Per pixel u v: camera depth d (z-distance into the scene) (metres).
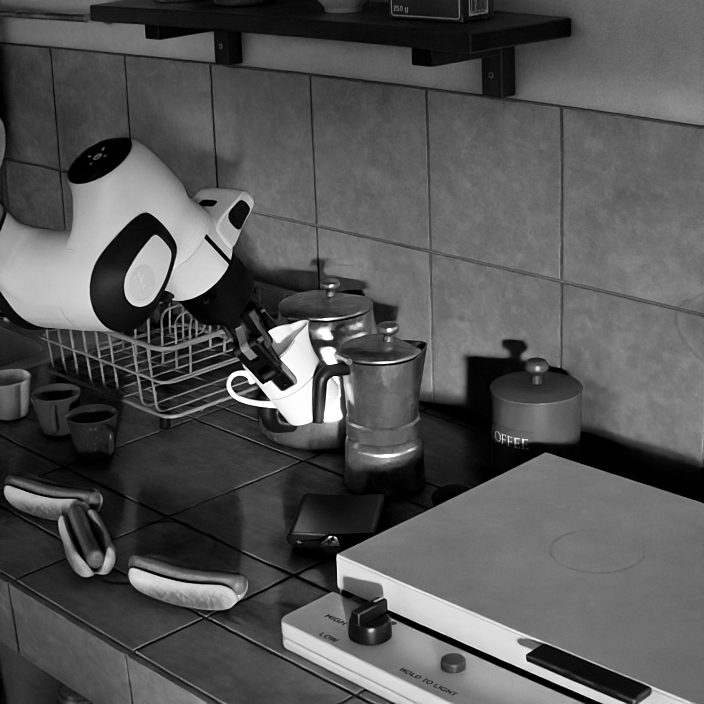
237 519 1.576
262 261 2.032
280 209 1.977
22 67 2.350
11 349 2.214
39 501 1.573
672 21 1.470
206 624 1.364
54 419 1.765
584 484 1.469
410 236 1.814
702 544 1.331
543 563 1.314
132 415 1.872
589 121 1.572
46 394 1.833
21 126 2.396
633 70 1.523
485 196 1.709
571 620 1.215
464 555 1.336
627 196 1.562
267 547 1.511
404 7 1.568
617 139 1.551
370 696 1.237
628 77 1.530
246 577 1.451
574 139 1.593
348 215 1.884
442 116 1.724
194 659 1.304
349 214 1.882
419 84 1.749
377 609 1.272
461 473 1.666
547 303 1.683
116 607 1.399
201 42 2.020
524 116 1.635
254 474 1.686
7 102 2.410
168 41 2.072
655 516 1.392
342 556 1.345
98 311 1.341
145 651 1.320
